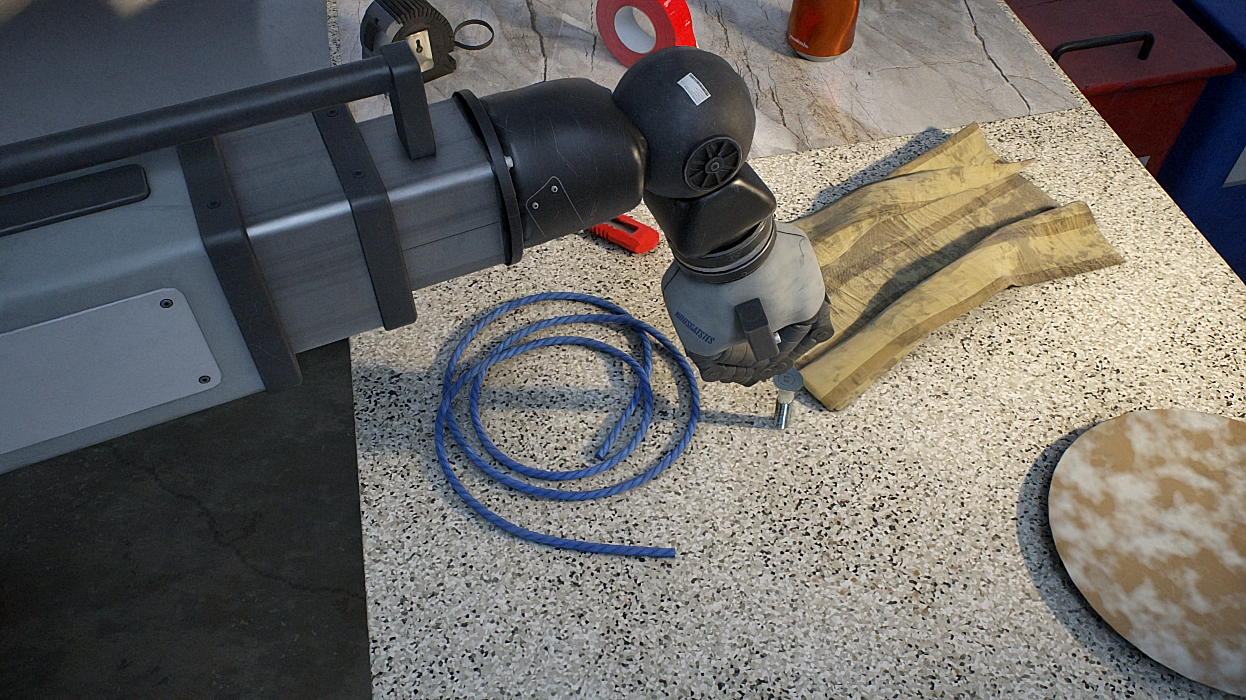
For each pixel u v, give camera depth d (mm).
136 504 1601
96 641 1457
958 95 1014
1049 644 651
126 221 413
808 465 739
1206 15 1367
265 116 421
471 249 485
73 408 433
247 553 1543
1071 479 715
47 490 1619
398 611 669
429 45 1010
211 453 1660
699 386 786
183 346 434
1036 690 632
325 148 454
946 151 934
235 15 1348
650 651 650
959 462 739
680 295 609
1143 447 736
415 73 431
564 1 1130
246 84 1422
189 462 1650
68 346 411
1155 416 747
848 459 742
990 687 633
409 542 702
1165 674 638
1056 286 849
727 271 576
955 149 938
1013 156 956
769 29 1091
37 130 1407
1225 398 774
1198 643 642
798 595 674
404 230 461
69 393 427
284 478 1628
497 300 846
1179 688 632
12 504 1604
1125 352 803
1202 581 671
